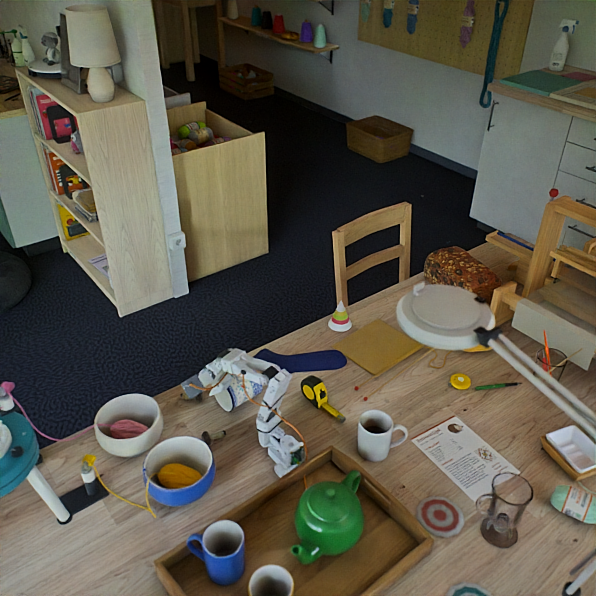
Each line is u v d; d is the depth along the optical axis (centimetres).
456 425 155.0
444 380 168.5
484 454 147.6
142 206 292.2
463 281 189.1
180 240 309.7
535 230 349.1
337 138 515.7
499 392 164.8
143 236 300.3
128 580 122.5
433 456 147.0
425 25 434.9
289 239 379.3
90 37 247.0
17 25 350.9
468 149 445.4
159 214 299.9
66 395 269.4
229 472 143.3
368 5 460.8
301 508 122.2
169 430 153.8
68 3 301.7
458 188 437.4
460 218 401.1
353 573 122.5
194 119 364.4
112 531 131.2
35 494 138.9
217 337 301.5
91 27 245.5
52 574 123.6
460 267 192.6
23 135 326.8
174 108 353.6
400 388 165.9
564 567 124.8
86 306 322.5
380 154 468.9
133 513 134.7
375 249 369.5
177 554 123.3
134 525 132.3
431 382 167.8
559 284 183.3
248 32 615.0
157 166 285.4
